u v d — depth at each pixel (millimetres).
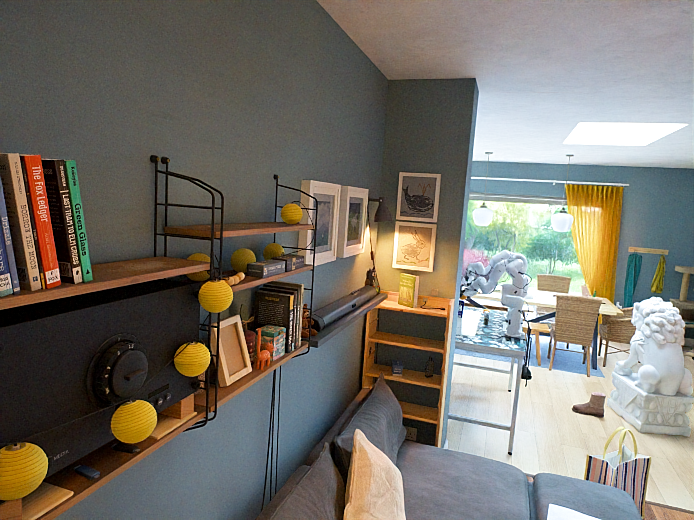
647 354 4118
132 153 1041
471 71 2682
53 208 731
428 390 3083
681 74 2486
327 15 1976
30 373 702
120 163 1012
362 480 1853
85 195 936
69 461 784
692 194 6714
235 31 1363
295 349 1615
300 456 2188
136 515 1170
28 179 666
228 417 1541
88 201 945
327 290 2309
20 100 796
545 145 5385
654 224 6899
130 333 886
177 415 1057
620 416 4354
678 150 5103
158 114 1104
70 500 775
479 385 4891
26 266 681
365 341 2961
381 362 3170
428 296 2993
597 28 1954
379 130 2902
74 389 779
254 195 1557
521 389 4857
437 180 2911
